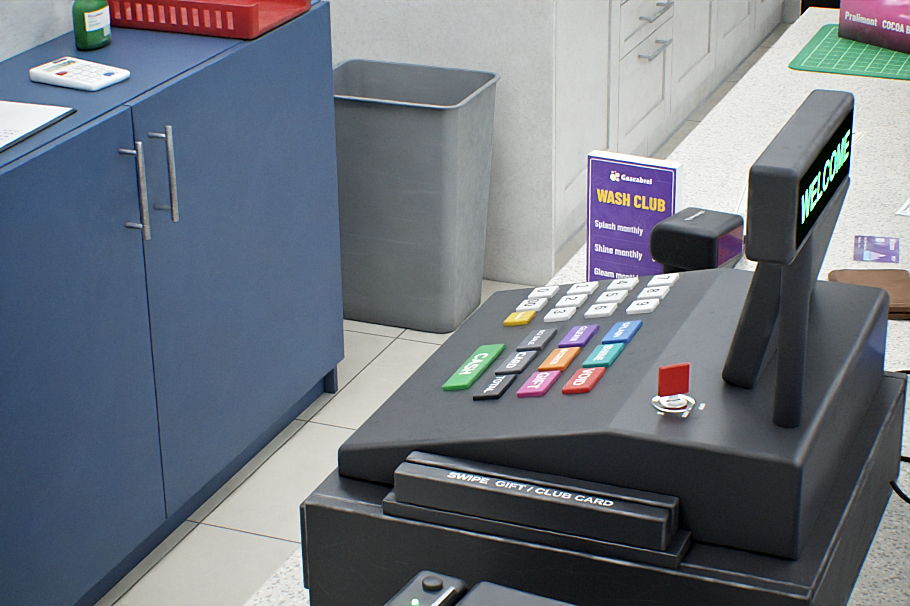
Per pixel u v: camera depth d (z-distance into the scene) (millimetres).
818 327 1597
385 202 4248
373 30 4514
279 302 3707
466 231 4305
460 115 4124
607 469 1440
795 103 2847
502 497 1436
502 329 1711
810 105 1387
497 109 4466
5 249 2822
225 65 3375
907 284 2138
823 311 1628
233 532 3519
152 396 3292
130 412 3229
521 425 1476
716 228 1821
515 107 4446
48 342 2964
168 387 3340
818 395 1475
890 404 1651
